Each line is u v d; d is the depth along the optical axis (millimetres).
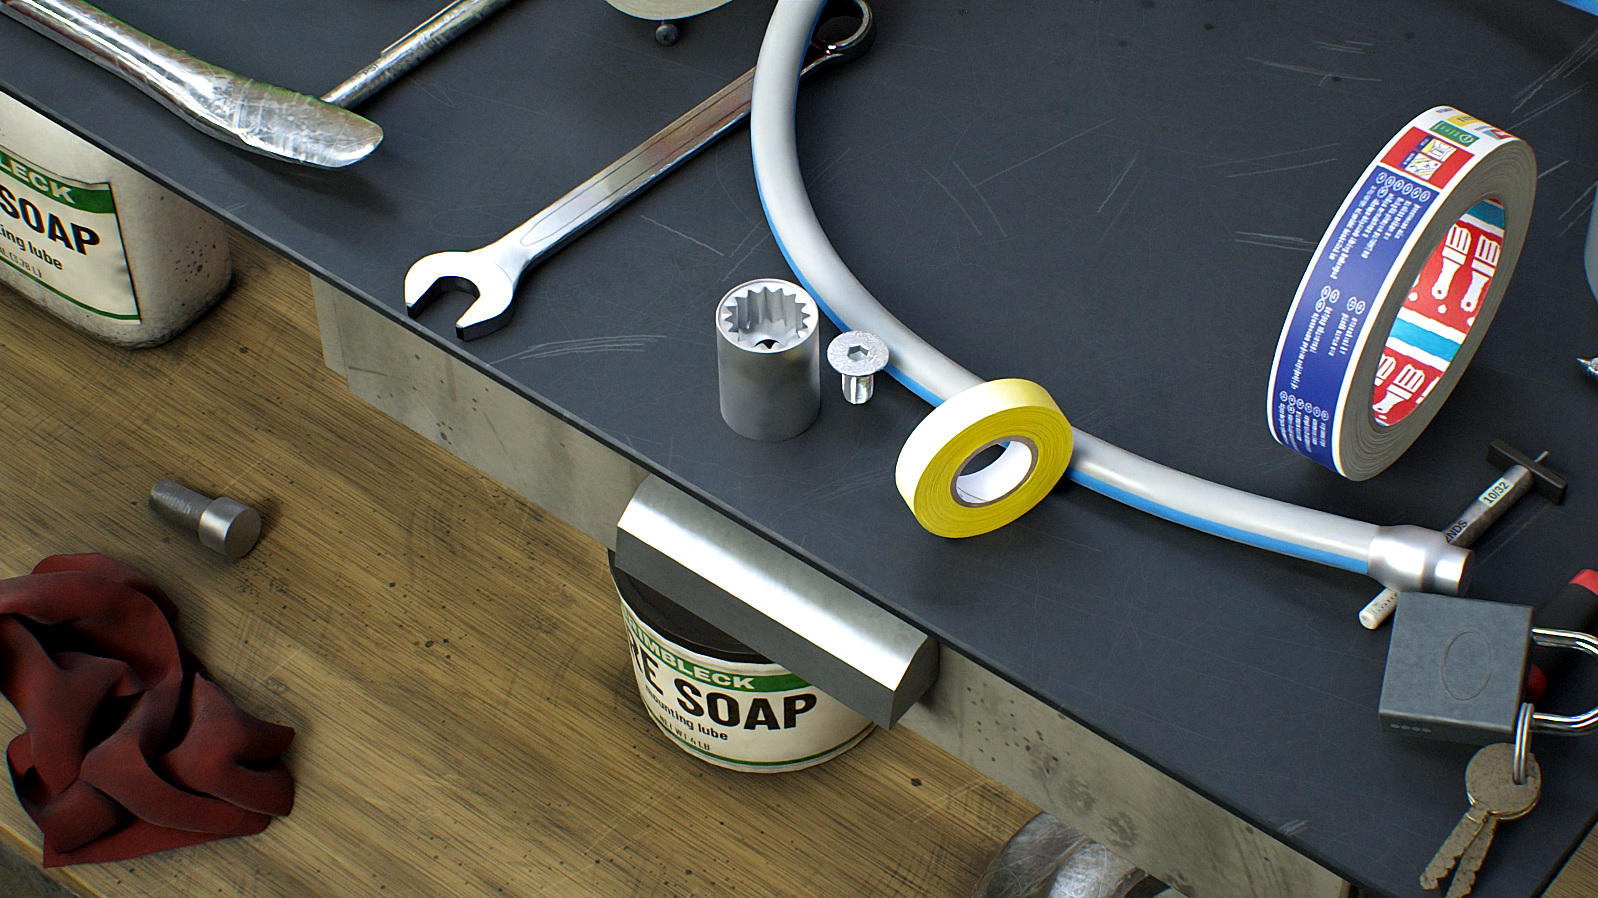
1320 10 1233
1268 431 1102
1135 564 1067
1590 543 1069
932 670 1124
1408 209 1009
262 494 2017
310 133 1169
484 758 1889
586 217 1160
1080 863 1782
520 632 1946
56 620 1884
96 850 1852
